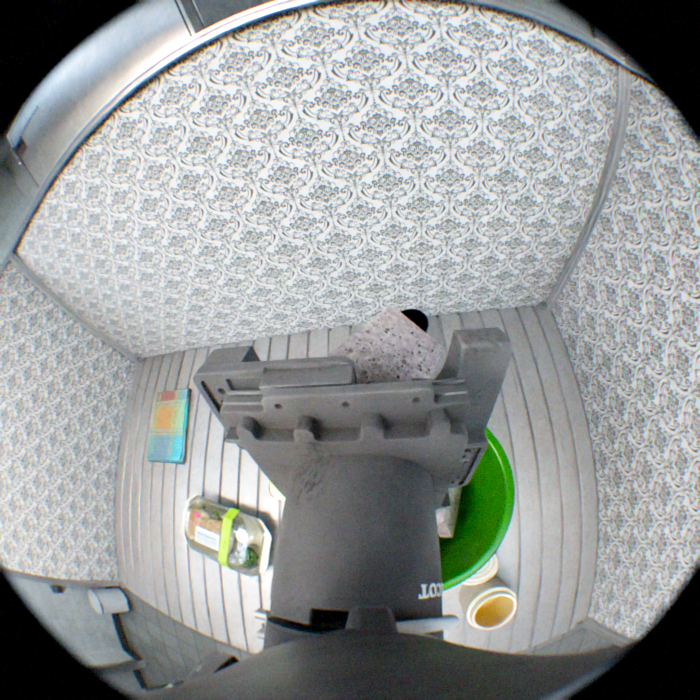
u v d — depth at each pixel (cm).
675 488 13.7
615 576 19.7
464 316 66.1
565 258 46.3
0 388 24.2
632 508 24.0
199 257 47.4
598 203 29.7
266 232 44.0
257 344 75.5
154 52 15.6
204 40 11.4
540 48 10.0
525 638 24.6
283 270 53.0
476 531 30.4
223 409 8.3
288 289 58.3
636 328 28.7
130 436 70.5
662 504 15.7
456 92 21.5
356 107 25.1
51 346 46.2
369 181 36.0
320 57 18.0
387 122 27.0
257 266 51.4
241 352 9.6
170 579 45.7
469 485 40.7
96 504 51.3
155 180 30.1
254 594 43.3
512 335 60.8
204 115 22.9
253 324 70.0
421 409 7.5
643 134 10.1
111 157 22.9
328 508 6.8
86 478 51.1
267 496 55.1
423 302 63.4
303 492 7.7
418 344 24.3
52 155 22.9
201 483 59.0
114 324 64.6
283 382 8.1
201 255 47.0
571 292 49.8
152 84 15.2
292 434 8.2
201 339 75.7
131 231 37.8
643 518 19.6
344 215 41.8
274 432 8.3
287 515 7.5
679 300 16.4
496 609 29.9
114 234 37.1
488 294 60.0
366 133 28.7
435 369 61.4
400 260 51.3
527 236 42.9
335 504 6.9
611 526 28.8
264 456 8.7
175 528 53.6
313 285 57.5
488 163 30.9
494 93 20.1
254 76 19.4
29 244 27.8
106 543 48.0
